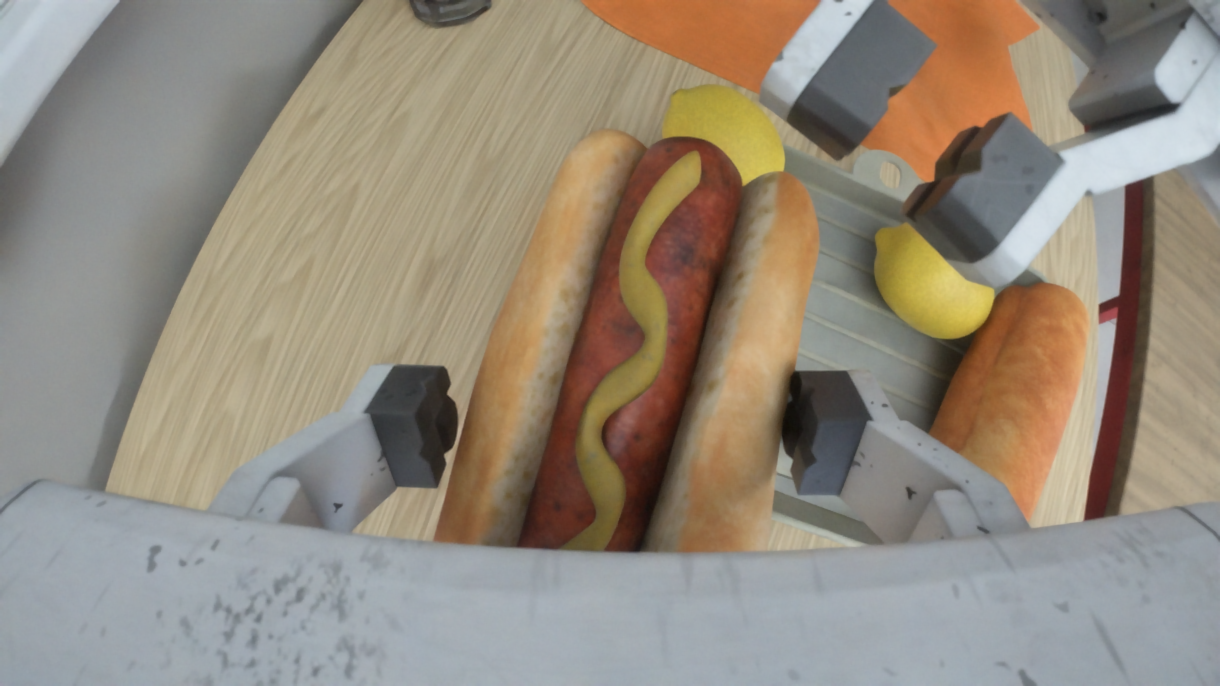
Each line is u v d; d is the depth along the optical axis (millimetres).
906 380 255
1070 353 193
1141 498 281
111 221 213
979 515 60
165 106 220
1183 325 316
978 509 61
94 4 138
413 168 281
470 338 259
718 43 309
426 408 87
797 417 96
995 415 198
